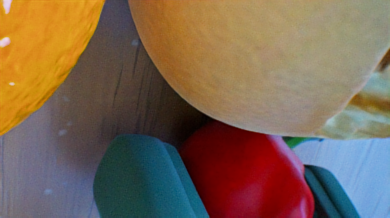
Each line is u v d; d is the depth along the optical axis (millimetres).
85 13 89
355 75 109
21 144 169
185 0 112
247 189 155
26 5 80
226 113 130
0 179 173
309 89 114
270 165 157
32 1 80
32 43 83
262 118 127
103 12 156
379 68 113
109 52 162
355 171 211
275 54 109
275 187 155
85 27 92
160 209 145
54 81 92
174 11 116
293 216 153
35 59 85
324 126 134
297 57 108
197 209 148
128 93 170
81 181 181
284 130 133
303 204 153
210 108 131
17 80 84
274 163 158
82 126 172
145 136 161
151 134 179
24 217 182
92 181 182
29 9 80
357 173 212
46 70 88
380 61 112
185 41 118
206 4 110
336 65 108
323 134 138
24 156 172
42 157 173
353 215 168
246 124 133
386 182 219
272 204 154
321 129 135
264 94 118
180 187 151
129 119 175
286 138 186
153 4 121
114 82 167
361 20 101
